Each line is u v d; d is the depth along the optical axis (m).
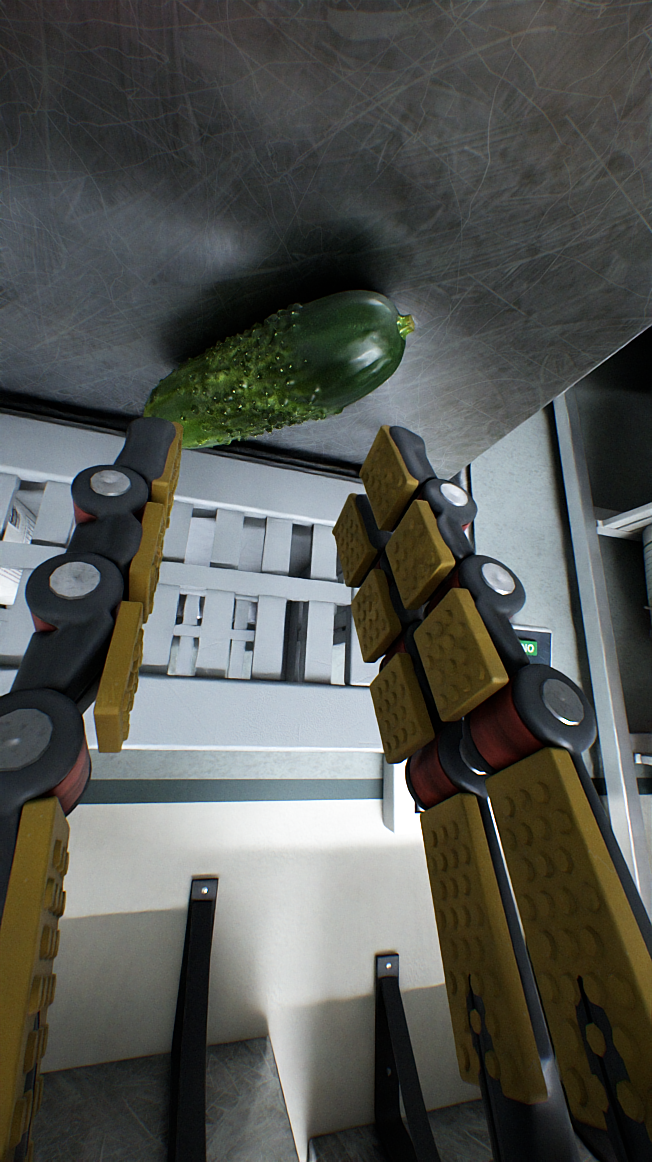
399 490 0.109
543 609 0.750
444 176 0.121
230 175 0.123
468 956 0.073
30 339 0.188
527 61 0.098
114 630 0.071
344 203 0.129
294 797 0.548
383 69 0.100
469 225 0.133
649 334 1.098
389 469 0.116
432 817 0.091
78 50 0.100
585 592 0.736
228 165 0.121
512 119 0.108
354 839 0.555
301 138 0.114
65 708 0.060
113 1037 0.436
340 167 0.120
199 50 0.099
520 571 0.758
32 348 0.193
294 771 0.557
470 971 0.073
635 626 0.801
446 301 0.159
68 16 0.095
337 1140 0.455
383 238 0.138
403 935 0.540
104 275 0.156
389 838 0.568
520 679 0.074
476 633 0.078
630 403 0.992
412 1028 0.514
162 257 0.148
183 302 0.165
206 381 0.168
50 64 0.103
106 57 0.101
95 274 0.156
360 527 0.130
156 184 0.126
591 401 0.952
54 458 0.230
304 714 0.232
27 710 0.058
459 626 0.080
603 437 0.929
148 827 0.494
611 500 0.880
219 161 0.120
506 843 0.070
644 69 0.098
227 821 0.519
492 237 0.136
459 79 0.101
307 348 0.144
